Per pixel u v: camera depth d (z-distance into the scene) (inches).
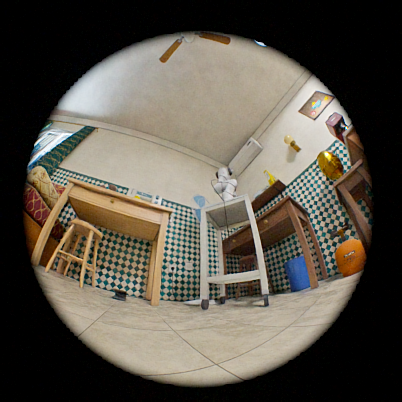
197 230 66.10
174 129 86.98
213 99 67.72
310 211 41.71
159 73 50.54
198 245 61.48
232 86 58.69
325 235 32.88
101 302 13.62
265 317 11.13
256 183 79.87
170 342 6.20
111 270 37.09
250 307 20.53
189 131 88.86
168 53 34.61
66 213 36.31
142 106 68.85
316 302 9.34
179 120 81.05
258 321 10.23
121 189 57.09
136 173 66.95
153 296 25.28
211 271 56.62
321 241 33.87
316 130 39.88
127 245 45.51
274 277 48.83
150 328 8.69
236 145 97.75
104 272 35.25
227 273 59.69
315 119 39.51
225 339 6.83
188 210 70.51
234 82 56.12
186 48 37.41
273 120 71.68
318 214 37.78
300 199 47.72
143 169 71.05
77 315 5.45
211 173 102.62
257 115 74.10
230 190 46.63
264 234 44.68
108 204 32.34
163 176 75.62
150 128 84.50
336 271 24.28
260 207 71.55
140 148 80.16
